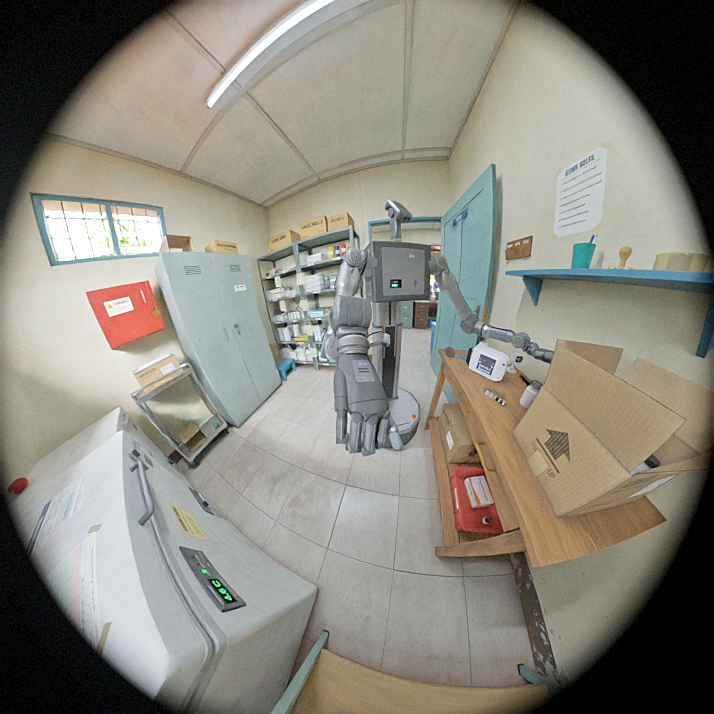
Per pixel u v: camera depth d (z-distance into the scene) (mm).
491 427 345
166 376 650
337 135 747
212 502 586
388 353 1043
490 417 378
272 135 615
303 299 1872
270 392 1809
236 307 1251
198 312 876
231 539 362
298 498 770
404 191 1245
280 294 1971
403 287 664
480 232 703
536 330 448
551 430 173
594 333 178
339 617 239
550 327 366
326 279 1895
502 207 505
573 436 118
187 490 448
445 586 285
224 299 1105
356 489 823
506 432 312
